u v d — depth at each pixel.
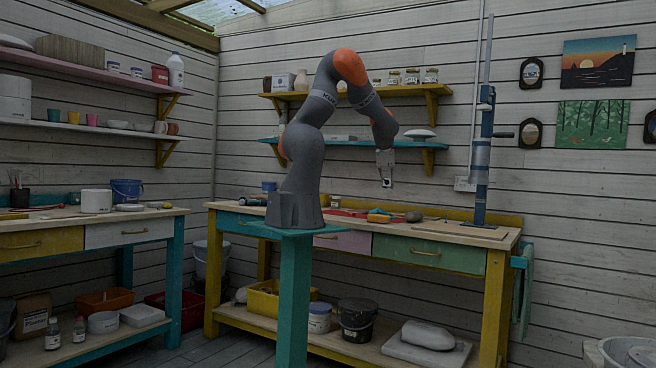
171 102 2.724
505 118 2.192
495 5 2.204
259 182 3.074
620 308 1.953
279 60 2.954
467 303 2.316
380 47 2.550
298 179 1.651
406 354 1.982
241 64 3.141
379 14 2.548
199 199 3.190
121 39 2.533
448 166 2.353
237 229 2.409
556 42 2.062
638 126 1.901
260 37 3.037
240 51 3.140
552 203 2.088
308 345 2.187
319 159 1.660
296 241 1.689
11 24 2.029
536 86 2.102
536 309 2.137
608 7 1.949
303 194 1.660
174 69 2.704
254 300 2.492
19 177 2.009
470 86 2.280
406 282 2.499
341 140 2.520
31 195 2.148
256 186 3.091
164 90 2.635
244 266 3.171
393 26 2.503
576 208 2.035
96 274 2.511
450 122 2.341
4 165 2.050
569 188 2.048
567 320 2.066
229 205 2.433
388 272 2.558
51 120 2.100
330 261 2.772
